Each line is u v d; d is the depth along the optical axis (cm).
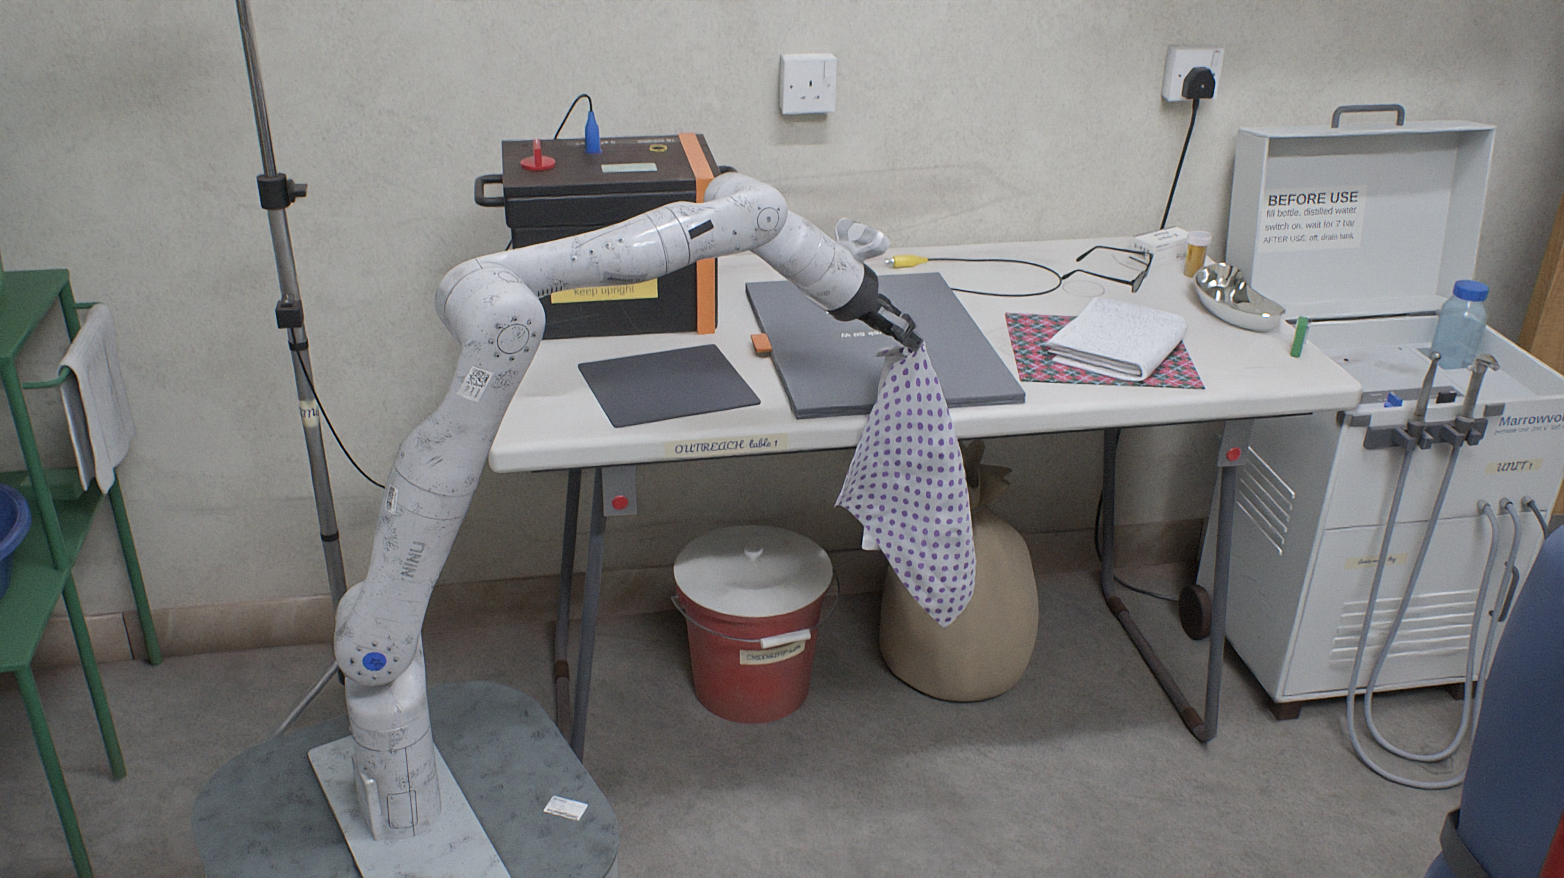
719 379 190.5
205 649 250.5
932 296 213.2
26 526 192.8
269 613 249.4
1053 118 232.7
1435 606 232.8
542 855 170.6
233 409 230.7
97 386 202.9
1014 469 265.8
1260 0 229.4
